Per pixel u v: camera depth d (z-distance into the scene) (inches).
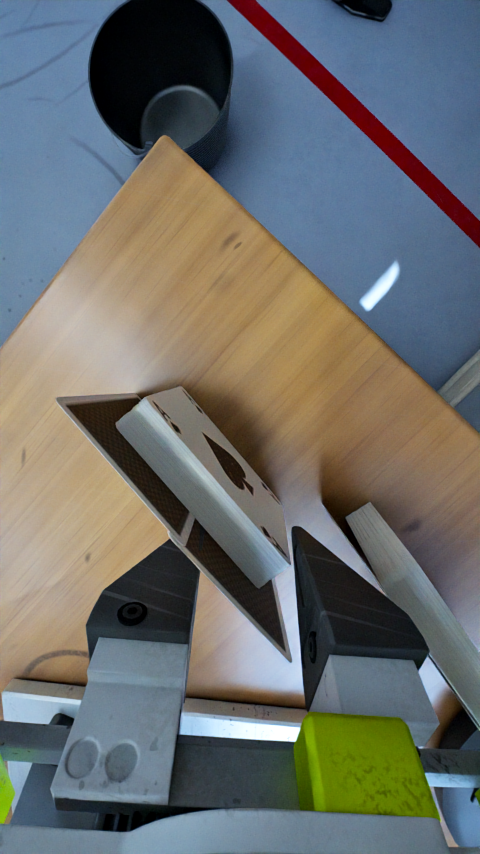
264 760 3.00
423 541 7.93
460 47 36.33
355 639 3.59
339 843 2.22
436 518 7.83
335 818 2.33
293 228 40.06
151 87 37.53
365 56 37.02
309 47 37.22
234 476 6.35
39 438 8.13
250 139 38.94
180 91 38.47
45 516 8.42
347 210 39.43
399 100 37.45
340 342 7.39
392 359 7.38
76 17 38.13
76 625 8.82
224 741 3.41
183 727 8.49
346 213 39.48
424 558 7.99
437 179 38.36
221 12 37.22
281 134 38.68
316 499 7.94
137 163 40.04
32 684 8.97
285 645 4.95
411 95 37.31
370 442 7.67
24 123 40.12
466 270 39.58
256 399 7.68
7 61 39.23
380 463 7.72
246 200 39.93
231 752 3.02
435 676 8.42
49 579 8.67
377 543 6.40
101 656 3.33
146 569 4.33
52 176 40.81
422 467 7.68
